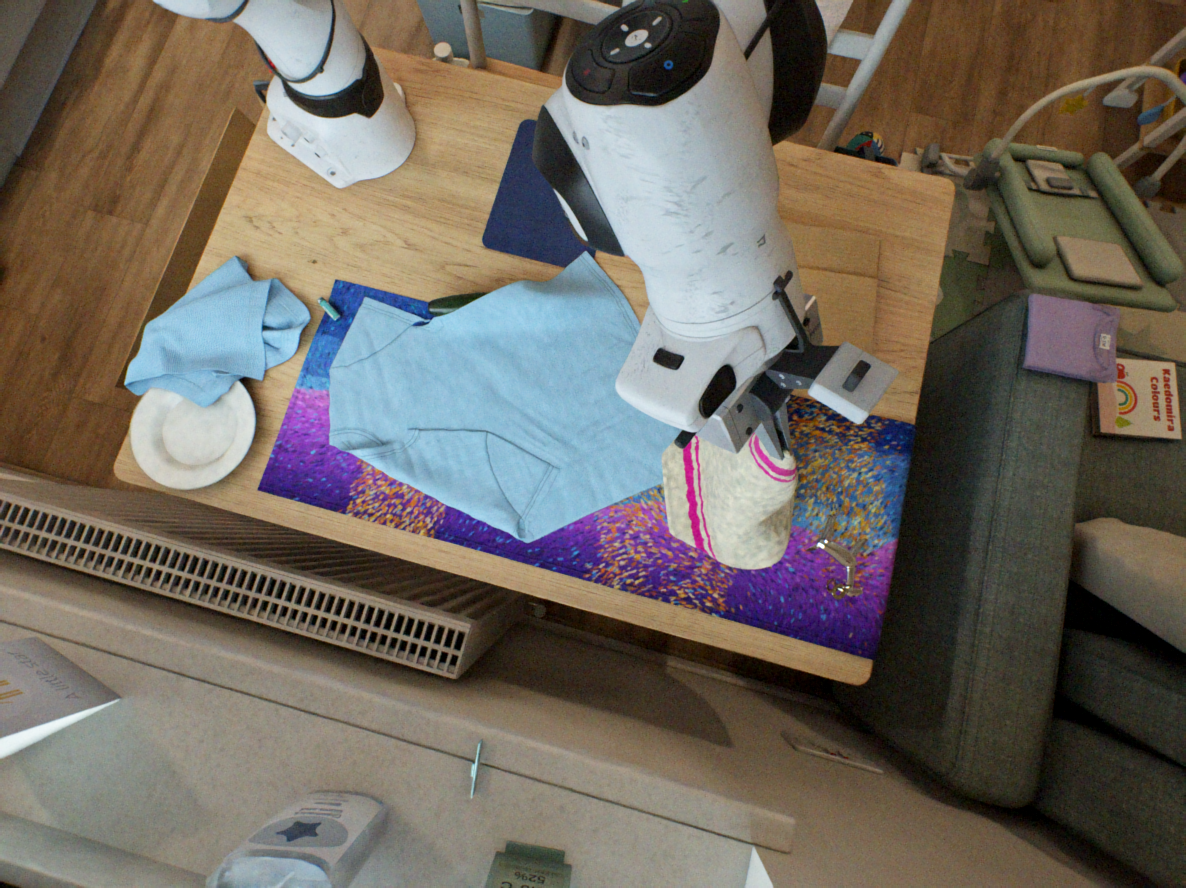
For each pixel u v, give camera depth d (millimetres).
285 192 826
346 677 709
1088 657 831
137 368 750
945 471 1016
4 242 1628
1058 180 1358
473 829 560
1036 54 1713
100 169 1667
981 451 935
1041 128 1669
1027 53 1714
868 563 724
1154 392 1052
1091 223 1310
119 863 540
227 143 1145
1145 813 674
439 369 773
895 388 768
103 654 591
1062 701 1113
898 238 806
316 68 650
